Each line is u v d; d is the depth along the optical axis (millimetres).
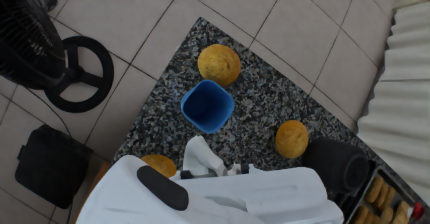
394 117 1409
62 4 1163
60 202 982
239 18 1428
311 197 181
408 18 1578
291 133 461
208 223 116
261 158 486
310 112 506
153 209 114
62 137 1048
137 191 116
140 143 425
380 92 1581
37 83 377
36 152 937
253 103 471
